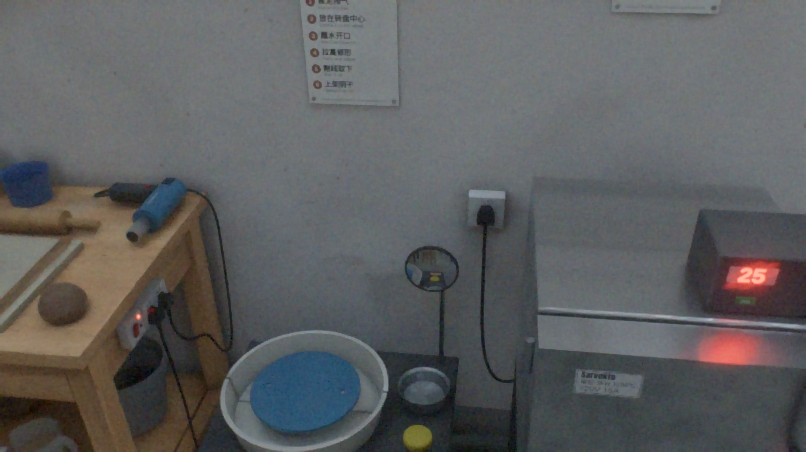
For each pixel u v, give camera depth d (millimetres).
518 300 1827
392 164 1664
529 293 1350
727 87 1460
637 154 1566
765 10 1370
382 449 1564
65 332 1312
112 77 1642
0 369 1375
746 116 1487
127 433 1495
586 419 1110
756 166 1543
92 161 1776
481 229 1727
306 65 1556
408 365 1794
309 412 1572
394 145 1636
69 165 1793
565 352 1043
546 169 1616
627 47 1444
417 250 1612
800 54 1405
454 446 2069
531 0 1420
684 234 1288
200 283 1841
